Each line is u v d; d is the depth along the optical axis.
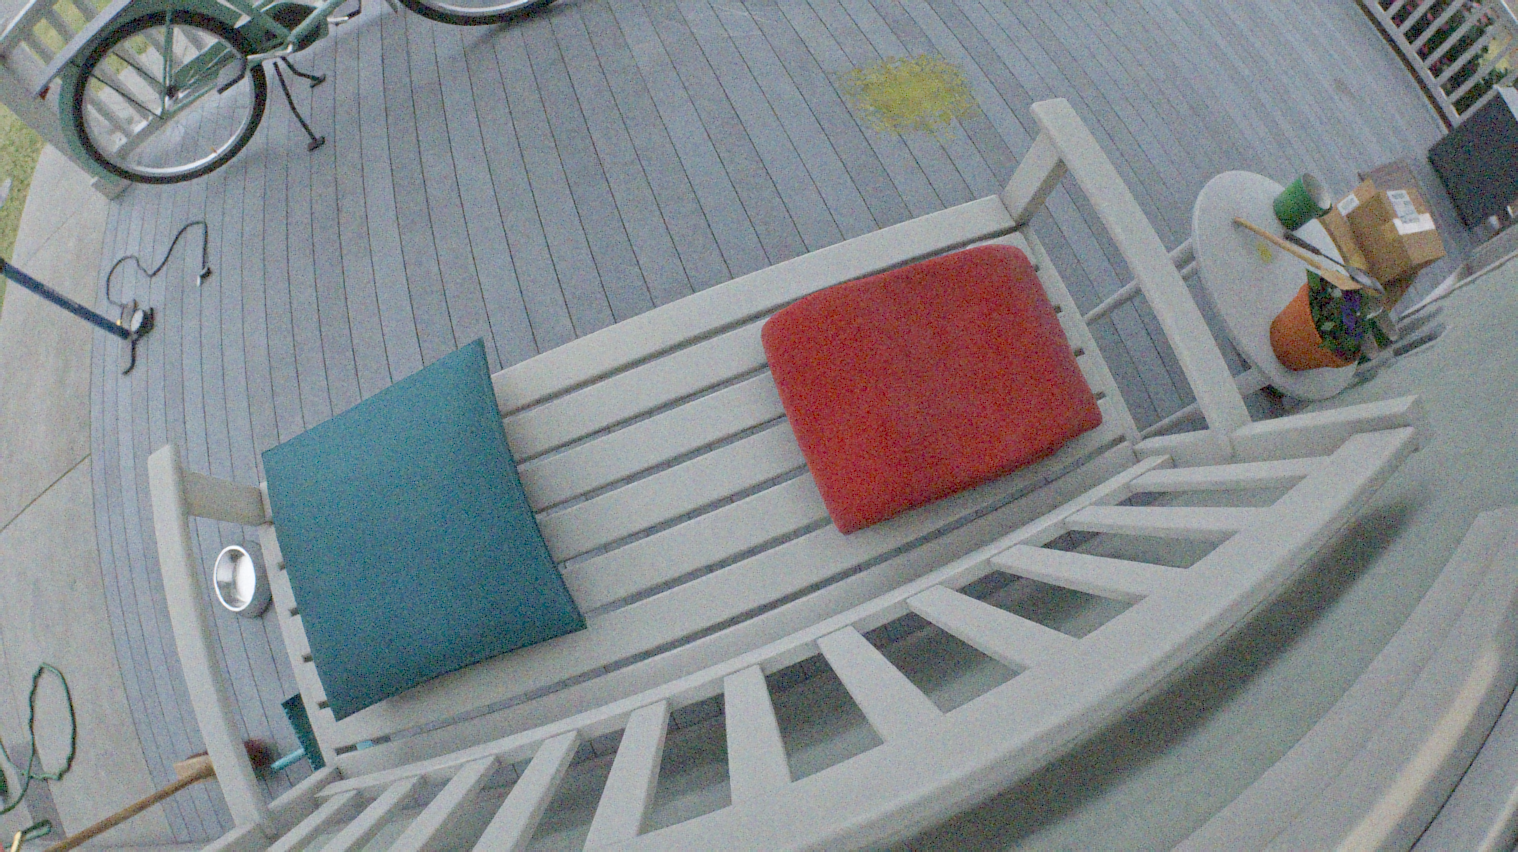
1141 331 1.358
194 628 0.530
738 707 0.555
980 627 0.512
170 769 0.994
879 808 0.298
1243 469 0.546
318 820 0.511
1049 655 0.398
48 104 0.900
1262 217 0.880
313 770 1.008
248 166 1.415
